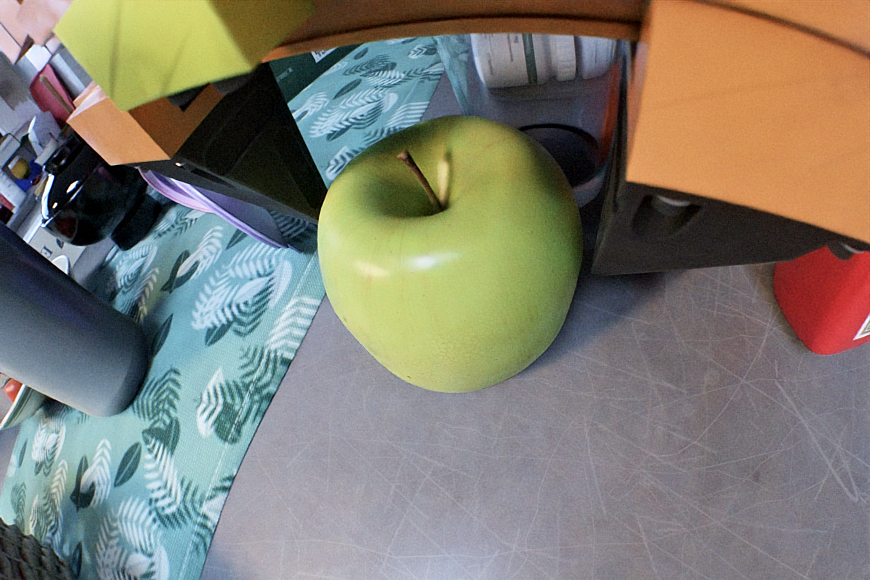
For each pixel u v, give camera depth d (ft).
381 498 0.381
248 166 0.285
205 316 0.619
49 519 0.461
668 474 0.309
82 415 0.590
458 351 0.286
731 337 0.357
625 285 0.436
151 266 0.785
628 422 0.352
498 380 0.354
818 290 0.250
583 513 0.317
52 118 3.291
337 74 1.052
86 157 0.642
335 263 0.286
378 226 0.276
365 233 0.274
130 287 0.773
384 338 0.295
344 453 0.421
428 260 0.253
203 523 0.404
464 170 0.310
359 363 0.483
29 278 0.371
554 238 0.266
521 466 0.362
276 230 0.529
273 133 0.301
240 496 0.419
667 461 0.316
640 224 0.174
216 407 0.504
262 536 0.383
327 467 0.416
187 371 0.561
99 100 0.171
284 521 0.389
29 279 0.371
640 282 0.431
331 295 0.317
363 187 0.311
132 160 0.240
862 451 0.222
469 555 0.324
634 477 0.320
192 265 0.720
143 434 0.515
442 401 0.426
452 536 0.340
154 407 0.540
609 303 0.430
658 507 0.295
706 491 0.285
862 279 0.194
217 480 0.437
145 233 0.888
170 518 0.418
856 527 0.184
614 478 0.326
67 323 0.432
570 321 0.433
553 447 0.363
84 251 1.057
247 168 0.285
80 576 0.378
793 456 0.262
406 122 0.763
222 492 0.425
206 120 0.235
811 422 0.270
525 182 0.262
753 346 0.341
